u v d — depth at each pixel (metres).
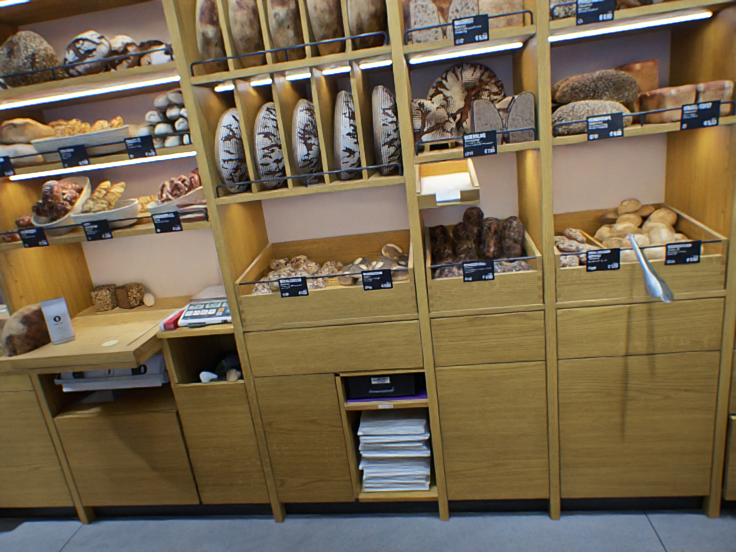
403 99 1.560
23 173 1.798
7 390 2.093
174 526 2.180
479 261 1.679
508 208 2.068
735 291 1.603
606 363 1.728
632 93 1.577
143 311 2.233
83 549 2.118
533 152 1.658
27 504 2.271
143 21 2.034
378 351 1.824
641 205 1.929
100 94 1.966
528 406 1.814
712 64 1.570
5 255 1.949
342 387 1.908
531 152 1.691
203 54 1.625
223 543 2.048
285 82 1.739
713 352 1.670
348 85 2.007
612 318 1.679
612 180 1.986
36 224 1.874
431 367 1.816
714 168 1.610
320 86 1.682
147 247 2.328
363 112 1.716
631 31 1.724
